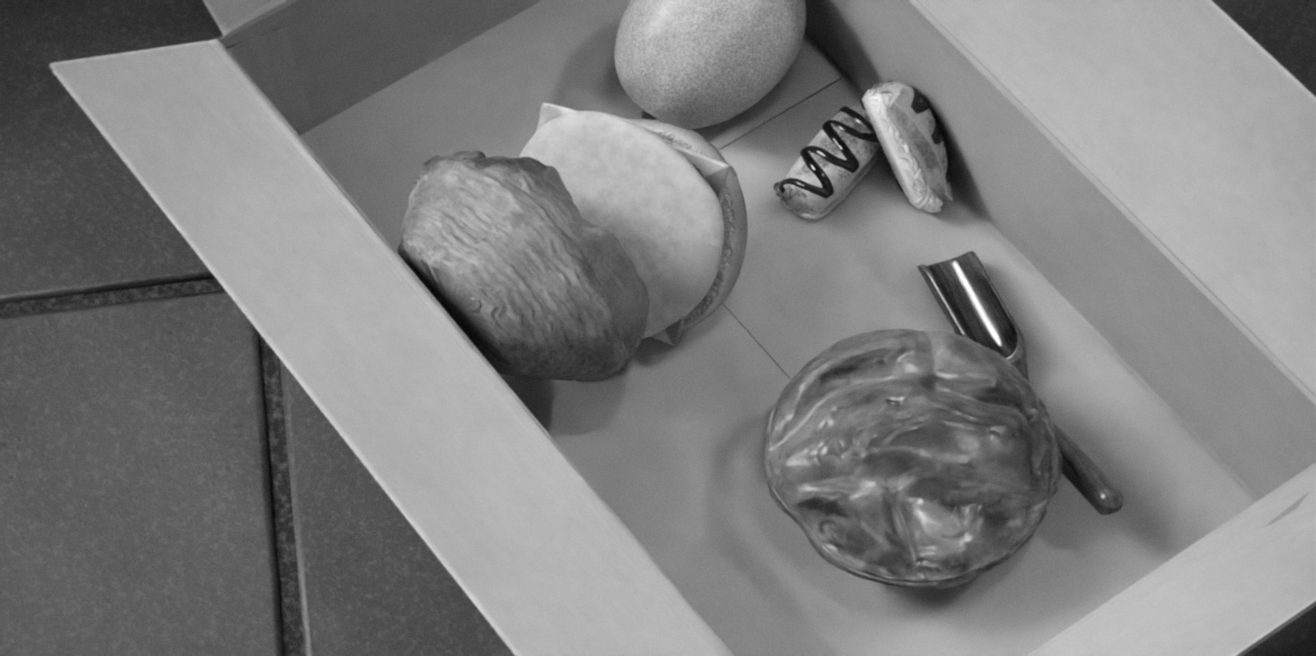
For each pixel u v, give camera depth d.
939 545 0.993
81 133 1.149
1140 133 0.995
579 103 1.146
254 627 1.035
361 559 1.049
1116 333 1.072
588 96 1.148
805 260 1.107
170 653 1.031
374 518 1.057
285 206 0.986
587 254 0.974
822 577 1.036
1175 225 0.985
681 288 1.036
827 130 1.111
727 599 1.033
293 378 1.089
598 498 0.942
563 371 1.009
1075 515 1.047
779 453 1.012
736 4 1.081
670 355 1.087
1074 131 1.007
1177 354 1.033
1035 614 1.027
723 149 1.135
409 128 1.142
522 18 1.169
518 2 1.162
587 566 0.915
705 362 1.085
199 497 1.063
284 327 0.938
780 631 1.026
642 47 1.091
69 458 1.073
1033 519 1.006
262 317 0.936
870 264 1.106
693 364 1.085
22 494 1.066
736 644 1.024
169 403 1.084
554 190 0.981
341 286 0.967
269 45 1.067
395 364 0.949
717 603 1.032
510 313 0.979
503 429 0.948
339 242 0.985
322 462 1.070
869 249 1.109
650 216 1.035
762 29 1.087
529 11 1.170
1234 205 0.976
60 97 1.158
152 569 1.048
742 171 1.129
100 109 0.982
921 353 1.020
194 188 0.972
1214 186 0.980
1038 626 1.024
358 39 1.107
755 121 1.140
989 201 1.101
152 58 1.017
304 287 0.958
